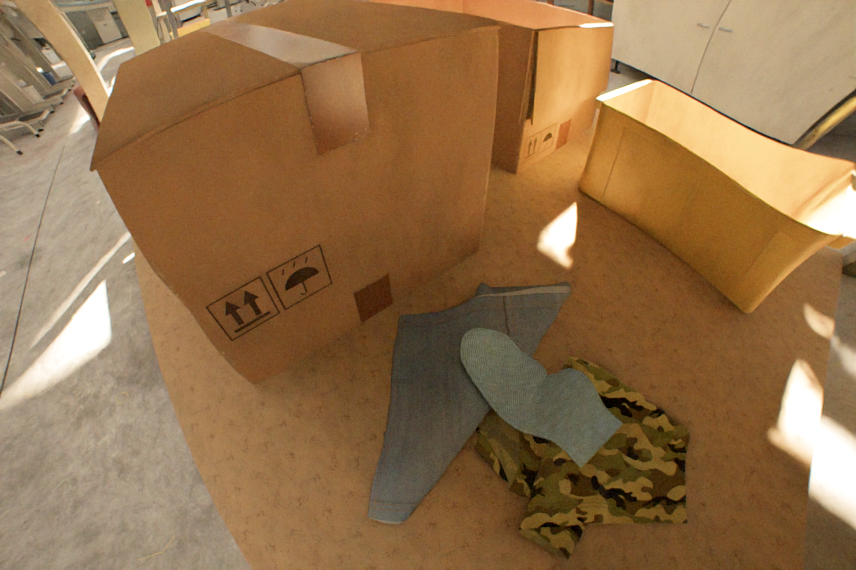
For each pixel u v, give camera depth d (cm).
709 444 30.4
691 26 113.8
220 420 36.4
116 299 76.9
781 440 29.0
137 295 77.5
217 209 24.1
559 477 30.2
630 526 26.7
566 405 33.6
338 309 39.9
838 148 121.8
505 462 32.3
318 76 22.5
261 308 32.6
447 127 32.9
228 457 33.7
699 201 41.1
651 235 51.2
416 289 47.3
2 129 183.1
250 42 29.7
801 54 94.4
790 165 43.4
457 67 29.0
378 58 24.3
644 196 49.0
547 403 35.3
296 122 23.8
